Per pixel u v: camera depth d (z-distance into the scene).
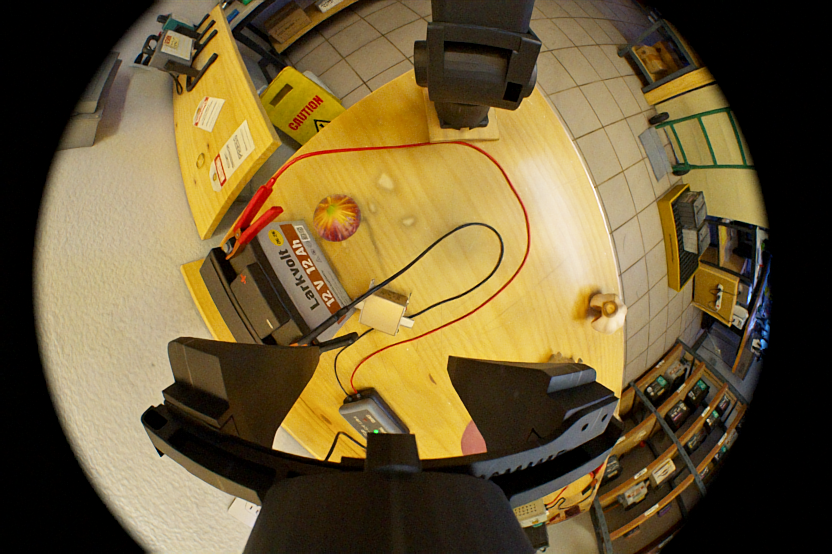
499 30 0.051
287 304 0.178
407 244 0.255
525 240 0.229
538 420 0.052
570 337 0.249
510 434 0.063
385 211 0.249
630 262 0.910
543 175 0.203
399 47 0.813
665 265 0.819
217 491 0.136
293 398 0.086
